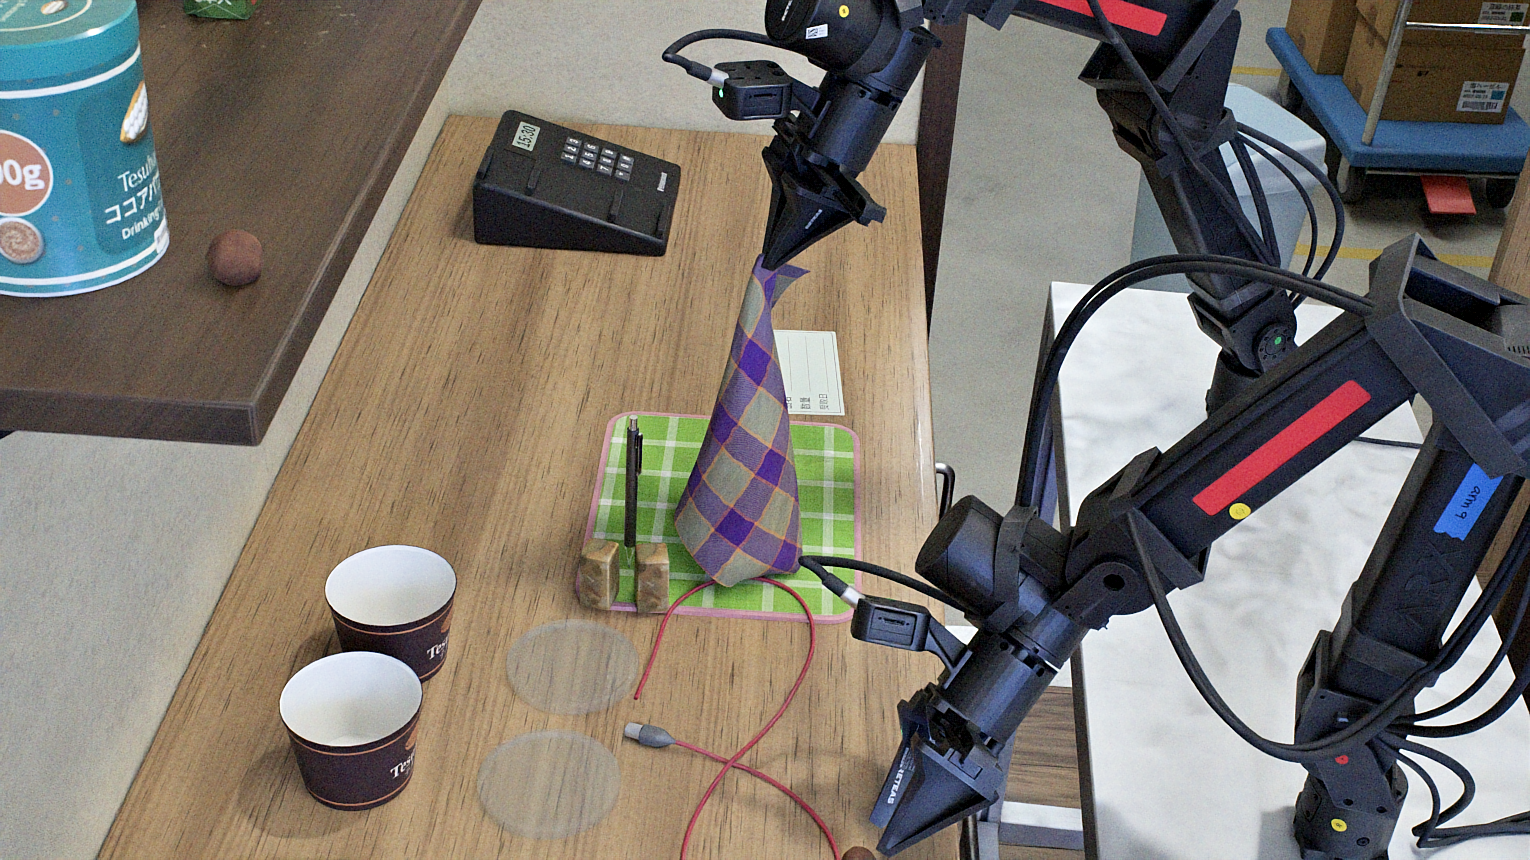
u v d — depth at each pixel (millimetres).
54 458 1044
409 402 1608
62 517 1062
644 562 1346
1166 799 1209
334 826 1181
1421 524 1018
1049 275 3651
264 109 904
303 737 1215
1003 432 3157
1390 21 3843
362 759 1158
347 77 943
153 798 1194
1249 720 1279
